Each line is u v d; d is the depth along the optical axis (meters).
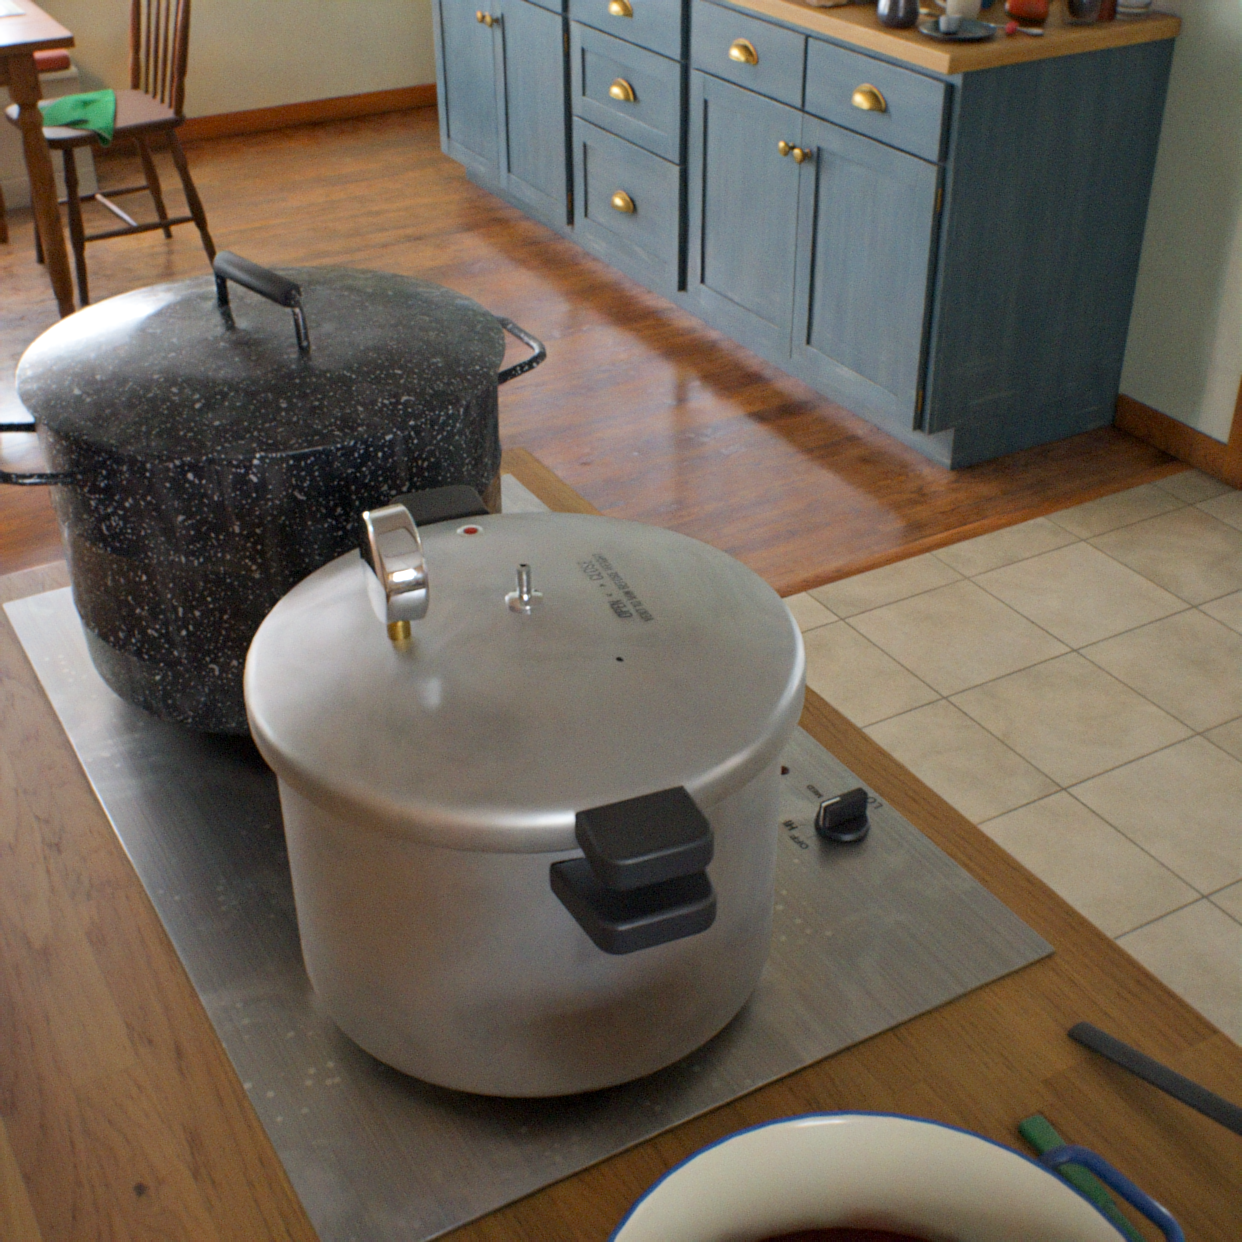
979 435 3.705
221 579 1.195
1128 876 2.549
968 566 3.351
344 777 0.866
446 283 4.724
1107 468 3.716
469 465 1.259
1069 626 3.157
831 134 3.597
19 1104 0.994
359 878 0.912
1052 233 3.533
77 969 1.091
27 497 3.632
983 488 3.638
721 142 3.994
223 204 5.339
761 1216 0.845
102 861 1.183
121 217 4.700
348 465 1.168
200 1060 1.023
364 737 0.882
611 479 3.686
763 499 3.602
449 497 1.128
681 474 3.705
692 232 4.205
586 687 0.898
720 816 0.913
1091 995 1.065
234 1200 0.934
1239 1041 2.260
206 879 1.160
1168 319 3.681
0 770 1.275
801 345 3.915
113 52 5.677
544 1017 0.930
